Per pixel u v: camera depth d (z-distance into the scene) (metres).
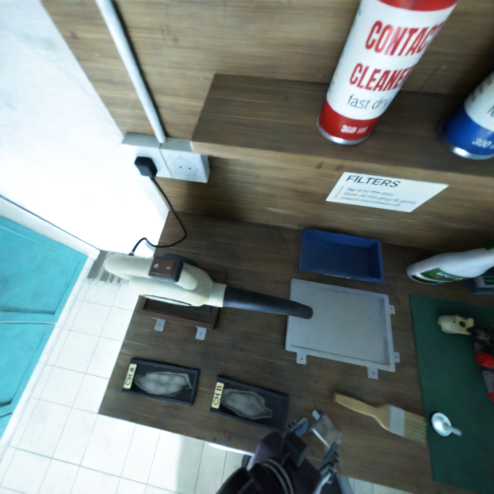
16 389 1.122
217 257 0.655
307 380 0.524
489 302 0.587
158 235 1.045
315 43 0.249
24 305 1.094
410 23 0.144
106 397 0.519
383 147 0.238
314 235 0.646
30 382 1.210
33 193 0.849
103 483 1.079
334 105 0.214
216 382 0.508
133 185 0.653
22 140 0.547
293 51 0.260
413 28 0.146
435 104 0.264
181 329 0.576
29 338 1.148
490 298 0.591
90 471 1.098
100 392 1.233
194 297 0.404
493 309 0.575
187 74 0.307
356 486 1.056
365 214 0.543
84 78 0.360
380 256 0.596
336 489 0.866
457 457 0.459
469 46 0.228
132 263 0.331
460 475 0.448
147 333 0.574
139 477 1.085
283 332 0.568
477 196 0.420
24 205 0.998
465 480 0.445
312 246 0.658
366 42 0.164
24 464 1.114
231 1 0.230
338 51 0.252
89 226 1.114
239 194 0.563
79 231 1.236
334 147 0.239
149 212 0.814
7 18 0.299
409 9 0.139
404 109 0.261
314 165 0.247
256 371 0.534
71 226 1.173
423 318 0.570
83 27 0.277
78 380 1.259
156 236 1.065
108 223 1.016
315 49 0.254
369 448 0.471
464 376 0.517
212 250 0.664
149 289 0.380
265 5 0.228
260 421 0.479
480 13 0.206
